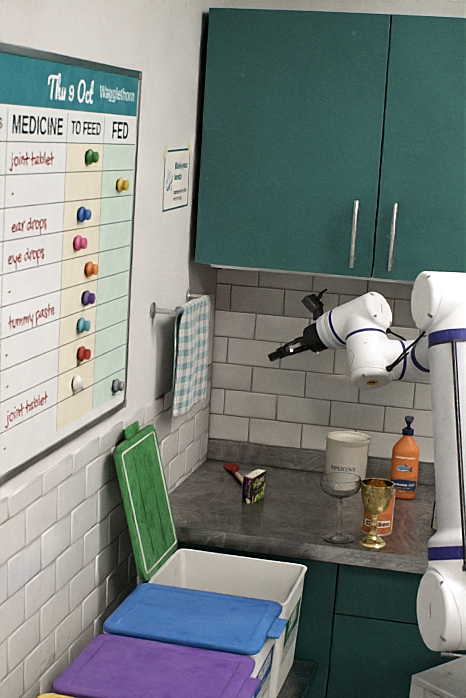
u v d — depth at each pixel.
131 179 2.422
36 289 1.997
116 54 2.293
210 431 3.352
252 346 3.277
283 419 3.293
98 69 2.158
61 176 2.050
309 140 2.826
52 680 2.292
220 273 3.262
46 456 2.164
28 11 1.867
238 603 2.382
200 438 3.265
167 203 2.735
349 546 2.683
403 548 2.687
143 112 2.497
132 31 2.369
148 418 2.757
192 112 2.862
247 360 3.288
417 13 3.013
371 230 2.829
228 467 3.249
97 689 1.964
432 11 3.003
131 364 2.606
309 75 2.798
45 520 2.175
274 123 2.839
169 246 2.795
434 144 2.756
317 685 2.789
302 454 3.287
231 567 2.696
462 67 2.708
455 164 2.752
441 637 2.098
